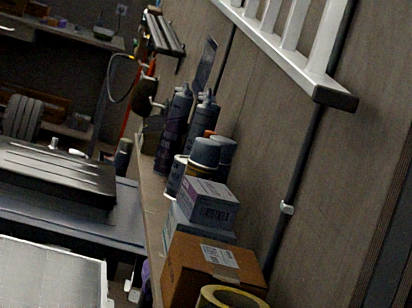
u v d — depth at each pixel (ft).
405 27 5.272
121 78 29.780
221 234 6.873
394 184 4.888
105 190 11.733
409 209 4.916
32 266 9.911
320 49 5.735
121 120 30.040
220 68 10.532
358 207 5.247
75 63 29.563
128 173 17.769
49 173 11.704
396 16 5.468
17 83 29.527
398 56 5.261
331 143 6.045
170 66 15.784
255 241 7.254
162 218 7.827
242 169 8.370
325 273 5.487
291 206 6.466
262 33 7.342
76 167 12.317
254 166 7.953
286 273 6.240
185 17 15.584
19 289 9.260
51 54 29.444
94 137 27.799
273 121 7.724
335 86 5.443
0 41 29.227
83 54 29.530
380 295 4.996
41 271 9.857
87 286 9.847
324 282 5.461
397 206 4.911
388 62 5.397
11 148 12.247
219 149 7.446
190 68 13.356
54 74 29.573
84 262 10.464
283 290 6.202
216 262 6.033
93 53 29.551
